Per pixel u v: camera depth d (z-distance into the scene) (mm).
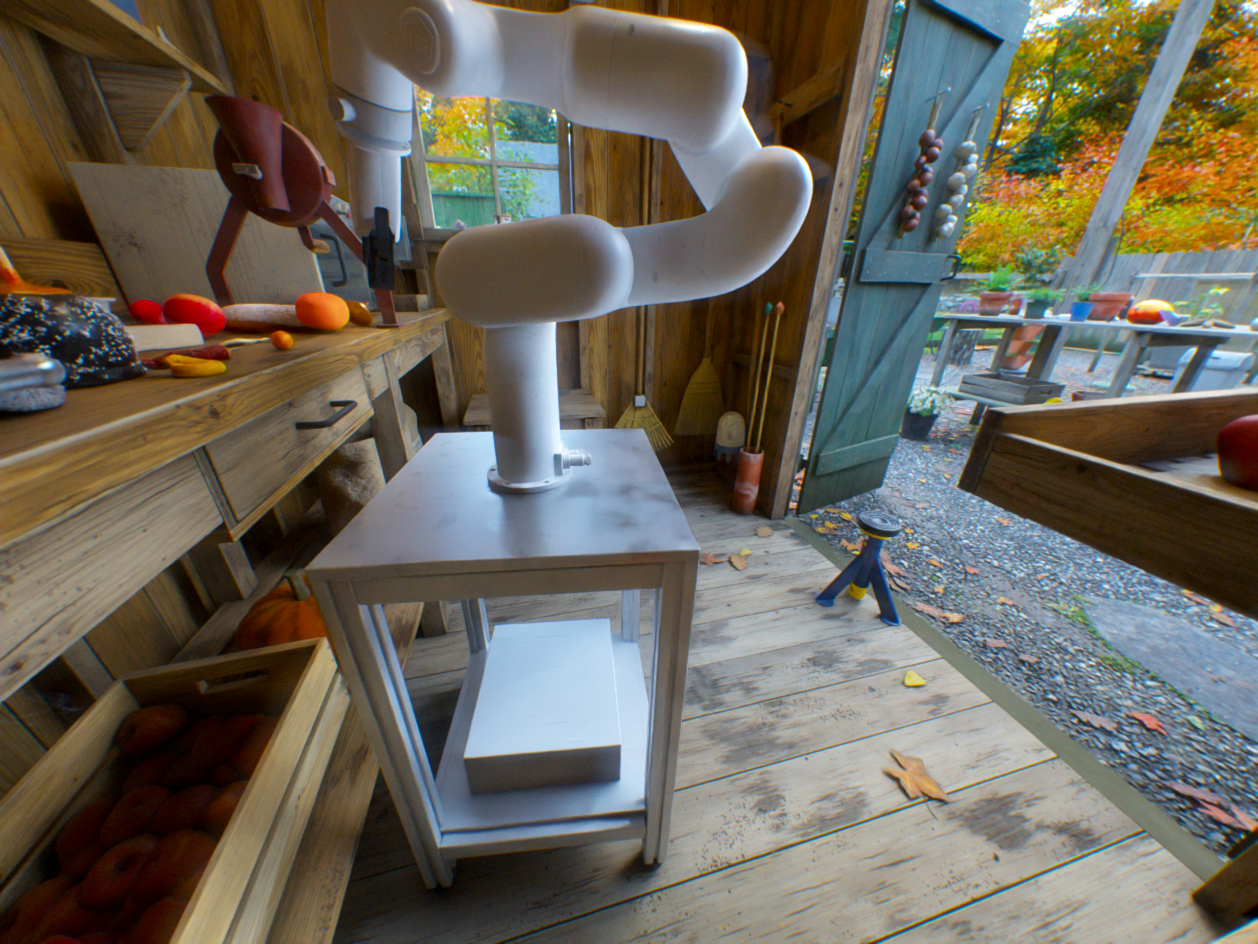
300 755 615
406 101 434
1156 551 266
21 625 224
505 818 657
